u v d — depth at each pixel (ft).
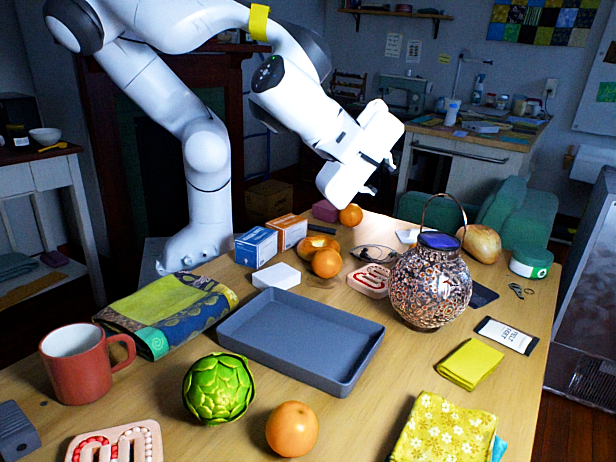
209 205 3.450
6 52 5.744
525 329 2.842
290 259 3.441
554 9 9.228
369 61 11.740
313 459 1.842
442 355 2.532
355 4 10.997
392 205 11.629
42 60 5.832
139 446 1.760
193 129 3.052
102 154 6.122
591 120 9.659
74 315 6.479
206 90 7.600
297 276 3.065
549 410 5.555
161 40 2.368
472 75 10.604
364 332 2.628
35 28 5.644
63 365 1.843
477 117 8.260
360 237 3.933
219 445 1.865
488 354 2.471
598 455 4.987
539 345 2.699
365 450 1.904
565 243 10.356
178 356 2.339
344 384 2.094
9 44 5.747
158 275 3.627
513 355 2.588
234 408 1.812
